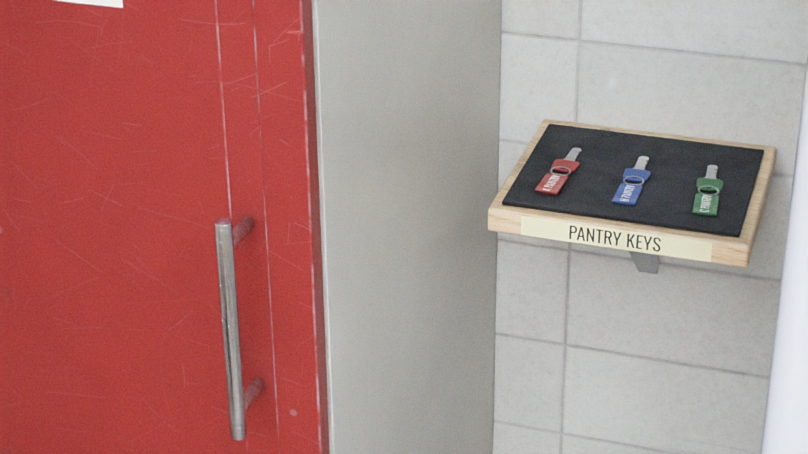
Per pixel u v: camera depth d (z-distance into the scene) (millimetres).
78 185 1070
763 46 1373
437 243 1327
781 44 1367
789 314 733
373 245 1153
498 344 1606
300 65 971
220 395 1115
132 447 1166
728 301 1499
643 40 1406
